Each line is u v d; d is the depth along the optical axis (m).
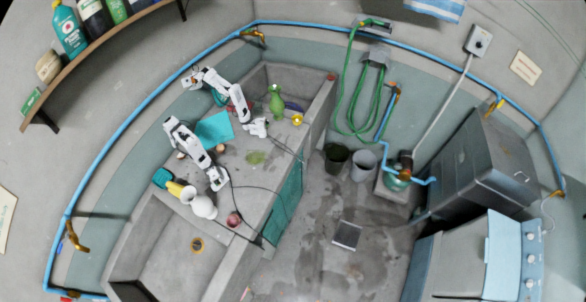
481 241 0.584
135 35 0.421
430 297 0.768
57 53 0.151
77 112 0.324
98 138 0.440
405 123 1.230
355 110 1.355
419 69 0.871
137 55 0.474
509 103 0.641
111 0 0.216
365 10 0.742
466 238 0.708
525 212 0.584
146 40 0.477
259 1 0.890
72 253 0.340
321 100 0.999
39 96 0.139
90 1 0.151
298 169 1.079
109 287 0.460
